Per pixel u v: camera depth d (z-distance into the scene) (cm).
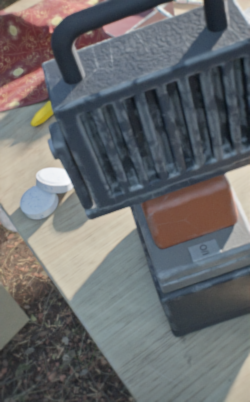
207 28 30.9
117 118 31.7
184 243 40.2
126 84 30.0
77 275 51.3
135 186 36.3
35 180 59.3
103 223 54.0
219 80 32.1
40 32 69.8
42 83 68.1
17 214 57.2
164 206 38.2
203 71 30.5
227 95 32.2
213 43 30.2
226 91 31.9
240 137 35.0
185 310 42.5
